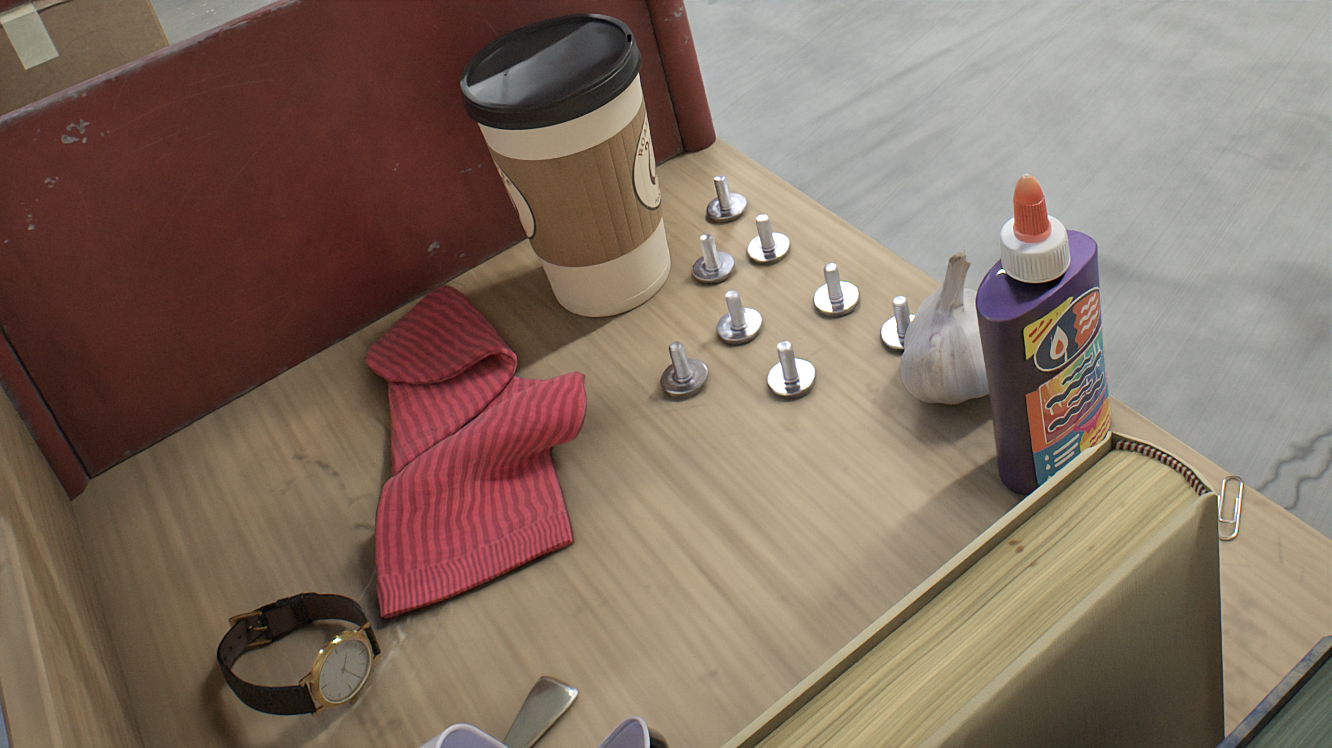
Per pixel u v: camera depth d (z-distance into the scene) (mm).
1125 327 1459
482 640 542
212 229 669
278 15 657
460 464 592
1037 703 256
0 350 620
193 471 661
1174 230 1586
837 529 559
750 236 748
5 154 601
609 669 520
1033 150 1779
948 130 1857
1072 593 265
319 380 705
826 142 1886
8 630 438
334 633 559
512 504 598
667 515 582
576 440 632
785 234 744
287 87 671
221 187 665
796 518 568
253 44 654
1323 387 1335
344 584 581
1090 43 1993
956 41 2069
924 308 610
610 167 662
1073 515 281
